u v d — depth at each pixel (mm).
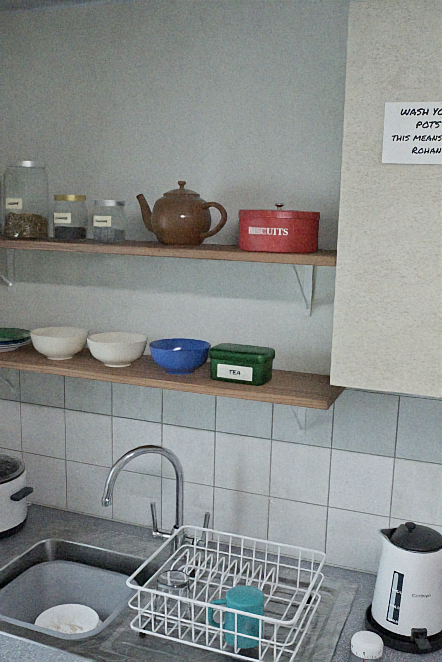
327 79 1558
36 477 2029
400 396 1609
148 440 1871
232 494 1806
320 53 1555
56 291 1907
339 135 1569
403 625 1396
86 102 1784
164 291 1789
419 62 1180
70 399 1942
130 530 1895
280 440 1736
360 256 1270
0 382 2022
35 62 1819
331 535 1725
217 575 1683
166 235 1566
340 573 1698
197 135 1690
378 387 1296
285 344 1694
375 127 1224
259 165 1647
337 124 1567
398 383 1281
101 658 1345
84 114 1791
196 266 1746
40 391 1975
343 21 1526
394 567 1406
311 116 1585
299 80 1581
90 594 1740
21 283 1945
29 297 1943
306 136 1596
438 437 1592
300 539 1757
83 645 1386
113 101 1756
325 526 1727
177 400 1820
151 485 1891
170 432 1843
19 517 1833
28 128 1858
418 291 1242
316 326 1659
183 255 1505
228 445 1788
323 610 1544
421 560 1381
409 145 1204
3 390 2022
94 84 1767
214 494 1826
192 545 1671
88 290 1870
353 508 1693
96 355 1670
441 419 1583
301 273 1652
